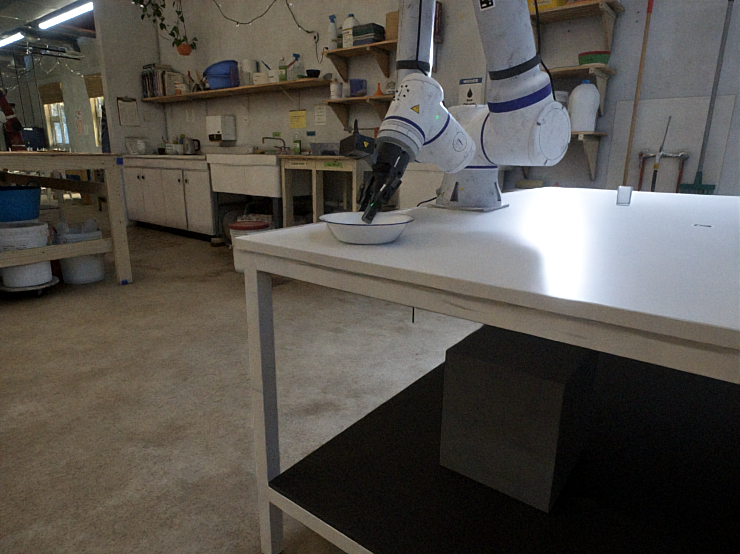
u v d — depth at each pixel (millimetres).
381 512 949
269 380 987
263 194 4180
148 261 4080
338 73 4183
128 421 1673
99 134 13278
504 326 615
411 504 971
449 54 3506
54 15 8112
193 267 3884
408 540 881
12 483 1358
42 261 2982
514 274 654
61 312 2785
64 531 1189
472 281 620
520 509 960
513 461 974
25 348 2278
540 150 1176
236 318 2711
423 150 1091
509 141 1216
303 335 2469
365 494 998
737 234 1000
